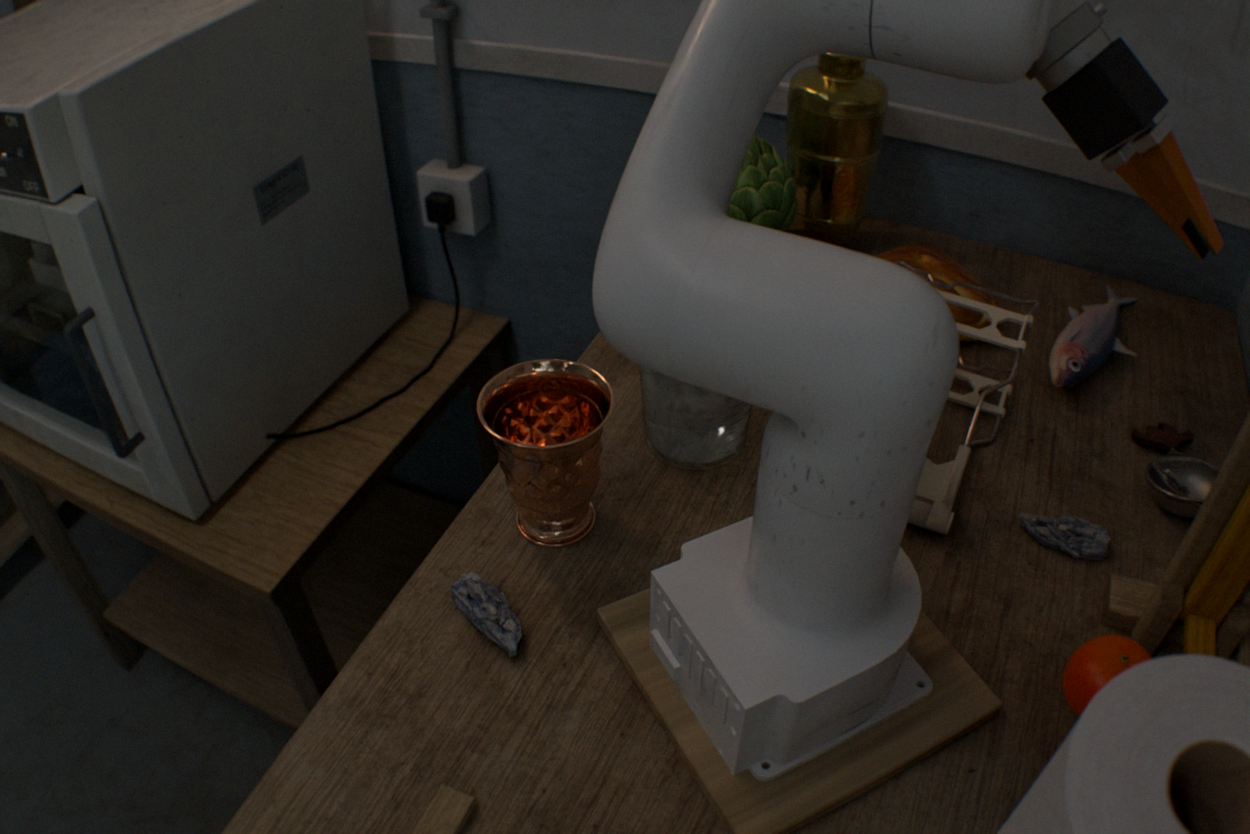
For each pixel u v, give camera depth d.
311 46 0.996
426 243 1.340
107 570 1.743
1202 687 0.298
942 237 0.993
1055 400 0.781
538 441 0.673
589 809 0.508
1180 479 0.693
